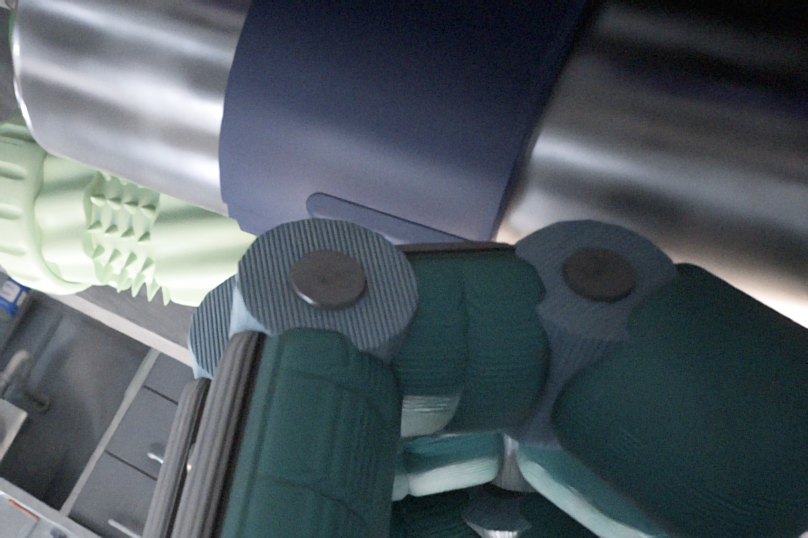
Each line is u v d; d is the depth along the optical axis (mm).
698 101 151
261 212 190
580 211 159
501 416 82
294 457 70
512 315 79
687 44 154
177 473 93
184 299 323
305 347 75
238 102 178
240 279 79
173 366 3263
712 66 152
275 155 179
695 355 75
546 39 158
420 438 113
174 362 3266
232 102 179
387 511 73
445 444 113
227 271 300
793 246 148
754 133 148
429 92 164
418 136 166
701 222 152
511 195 163
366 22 167
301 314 77
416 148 166
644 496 80
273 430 71
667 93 153
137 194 315
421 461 114
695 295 77
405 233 174
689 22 156
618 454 80
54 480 4058
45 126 207
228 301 101
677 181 152
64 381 4147
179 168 195
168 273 313
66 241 329
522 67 158
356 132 170
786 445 73
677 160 152
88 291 597
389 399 76
